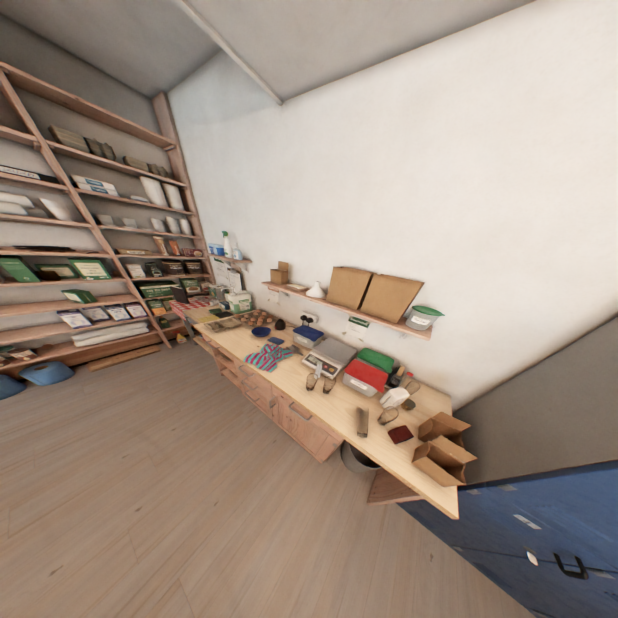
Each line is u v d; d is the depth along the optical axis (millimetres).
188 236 1539
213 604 642
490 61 427
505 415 618
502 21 397
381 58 517
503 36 404
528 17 379
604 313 503
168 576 681
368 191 701
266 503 907
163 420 1220
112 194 1125
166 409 1295
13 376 1285
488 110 460
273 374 873
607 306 494
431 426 621
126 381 1471
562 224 475
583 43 360
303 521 866
